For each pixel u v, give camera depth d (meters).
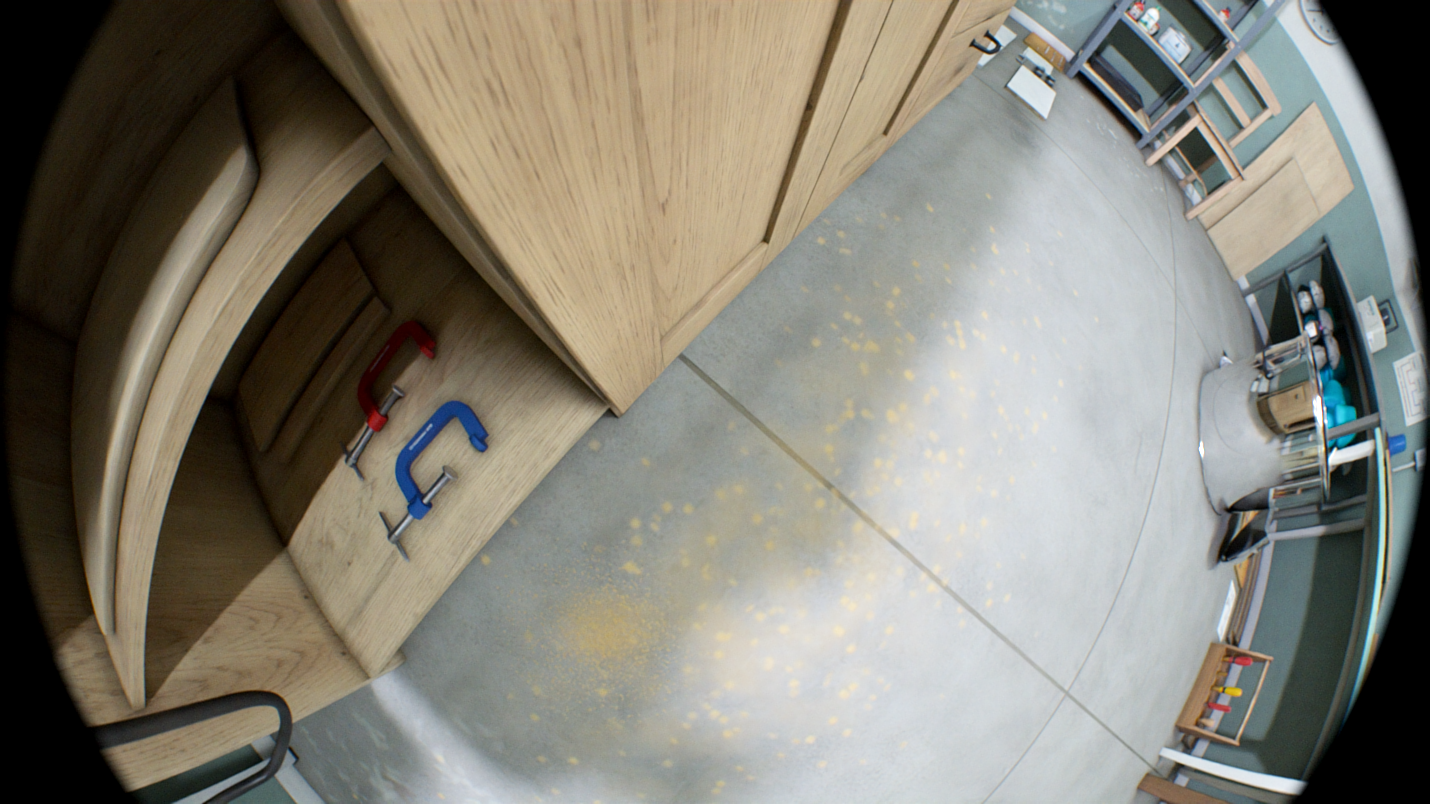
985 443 0.570
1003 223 0.698
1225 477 0.512
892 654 0.480
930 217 0.675
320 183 0.100
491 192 0.108
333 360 0.408
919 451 0.559
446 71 0.065
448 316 0.457
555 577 0.480
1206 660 0.433
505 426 0.430
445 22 0.054
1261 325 0.878
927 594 0.506
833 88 0.245
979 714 0.450
